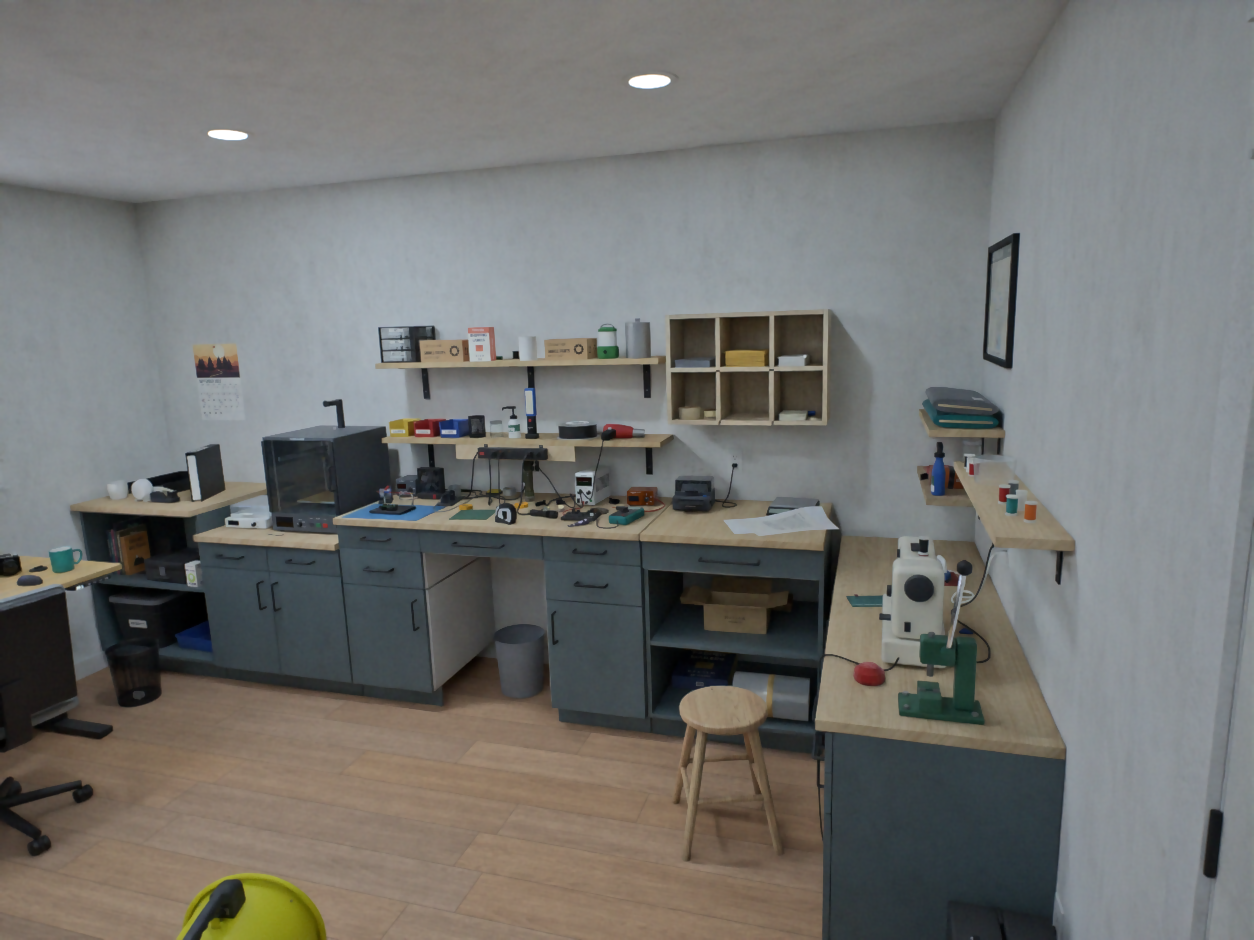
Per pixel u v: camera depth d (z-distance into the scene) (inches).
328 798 114.79
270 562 143.47
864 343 129.22
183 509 147.28
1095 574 60.64
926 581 80.80
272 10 69.80
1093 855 59.40
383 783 118.13
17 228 144.75
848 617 98.59
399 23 73.73
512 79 91.66
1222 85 40.33
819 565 113.55
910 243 124.39
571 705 130.23
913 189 122.84
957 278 123.34
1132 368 53.19
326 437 140.66
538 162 139.15
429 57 83.27
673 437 141.85
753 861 98.54
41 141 113.02
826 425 123.46
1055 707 72.26
